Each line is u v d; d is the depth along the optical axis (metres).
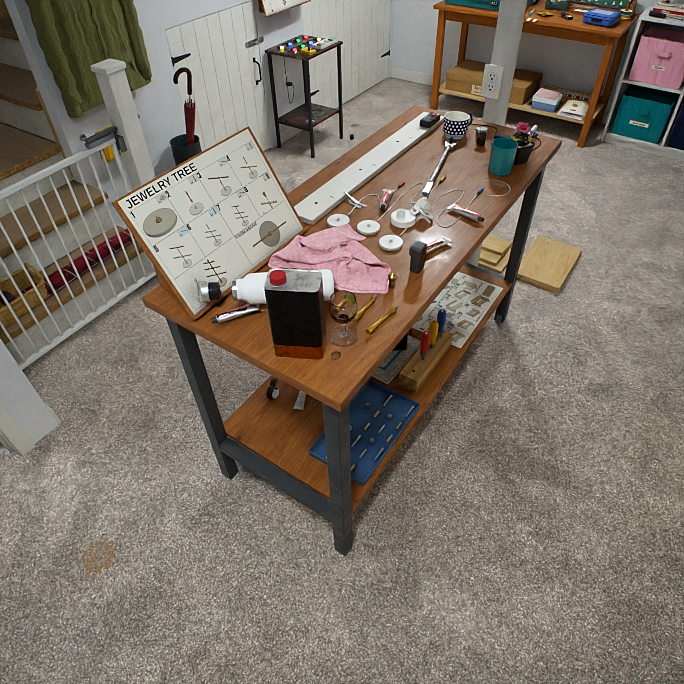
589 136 3.770
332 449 1.258
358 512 1.793
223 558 1.692
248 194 1.347
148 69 2.583
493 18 3.470
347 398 1.068
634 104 3.451
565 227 2.956
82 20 2.223
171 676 1.454
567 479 1.854
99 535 1.755
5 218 2.454
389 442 1.705
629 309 2.466
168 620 1.561
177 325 1.343
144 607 1.588
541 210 3.086
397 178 1.674
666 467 1.872
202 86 3.031
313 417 1.787
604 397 2.105
